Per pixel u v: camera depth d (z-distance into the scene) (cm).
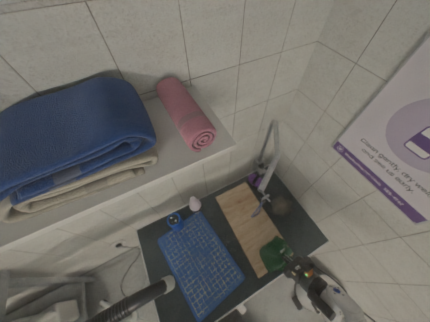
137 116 39.6
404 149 65.3
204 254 102.9
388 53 60.1
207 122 44.8
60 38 40.4
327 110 88.8
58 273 131.3
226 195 122.7
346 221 106.2
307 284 74.6
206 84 68.7
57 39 40.3
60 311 121.1
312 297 69.6
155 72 56.1
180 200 137.5
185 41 53.5
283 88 93.7
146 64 53.1
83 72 47.2
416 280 82.1
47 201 38.5
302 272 79.4
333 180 102.9
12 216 37.4
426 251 73.5
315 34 76.1
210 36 55.9
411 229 75.4
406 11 52.9
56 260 115.4
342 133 84.8
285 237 108.3
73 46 42.4
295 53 78.9
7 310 137.3
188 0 46.4
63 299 139.9
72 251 116.6
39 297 147.2
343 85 77.2
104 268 168.0
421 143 60.4
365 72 68.1
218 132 52.8
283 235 108.9
